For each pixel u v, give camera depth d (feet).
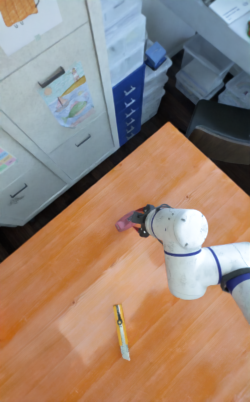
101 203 2.626
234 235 2.508
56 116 2.786
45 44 1.948
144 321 2.321
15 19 1.632
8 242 5.097
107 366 2.232
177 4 3.734
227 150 3.272
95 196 2.647
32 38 1.827
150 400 2.158
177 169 2.705
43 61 2.064
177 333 2.289
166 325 2.308
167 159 2.738
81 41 2.182
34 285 2.427
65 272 2.452
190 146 2.773
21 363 2.254
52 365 2.244
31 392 2.193
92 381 2.205
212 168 2.699
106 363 2.239
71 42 2.113
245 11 3.316
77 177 4.792
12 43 1.748
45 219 5.205
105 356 2.253
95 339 2.291
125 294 2.386
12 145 2.648
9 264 2.484
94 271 2.448
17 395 2.190
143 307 2.353
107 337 2.293
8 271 2.466
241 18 3.340
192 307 2.343
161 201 2.616
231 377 2.189
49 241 2.534
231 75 6.023
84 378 2.212
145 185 2.666
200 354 2.240
